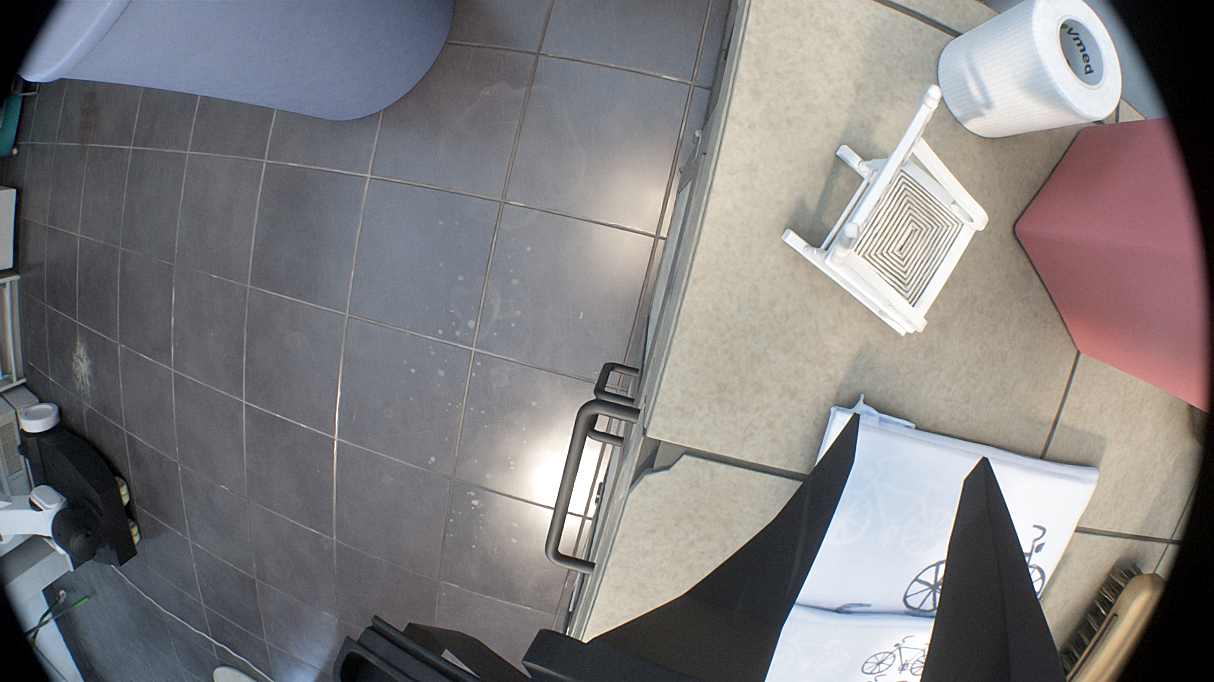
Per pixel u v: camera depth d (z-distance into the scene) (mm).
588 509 1177
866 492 204
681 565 234
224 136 1099
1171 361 108
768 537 87
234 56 560
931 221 151
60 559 1474
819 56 180
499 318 1108
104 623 1760
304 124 1069
